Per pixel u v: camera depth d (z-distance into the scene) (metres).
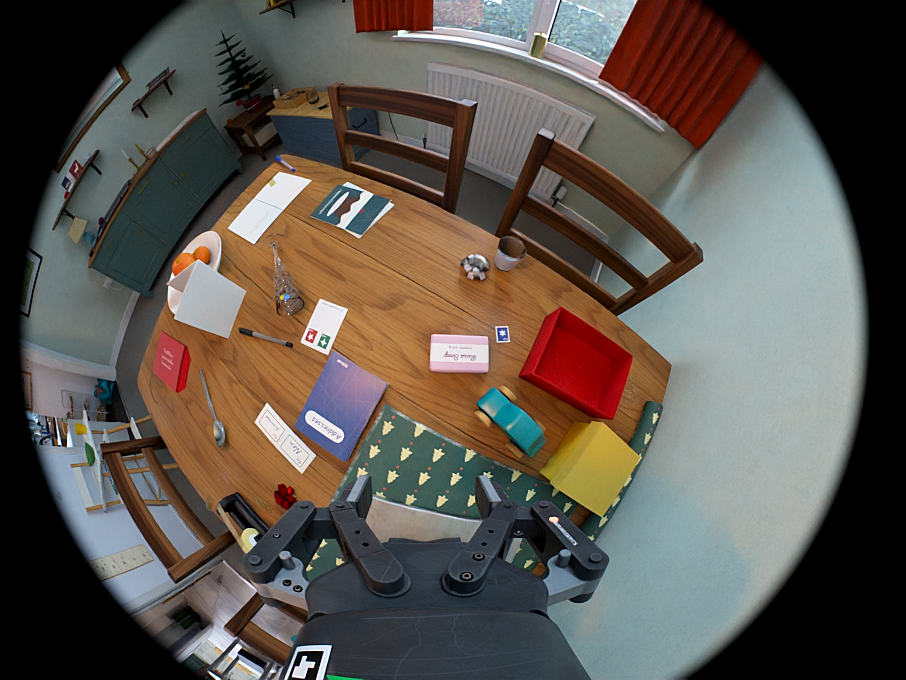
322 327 0.389
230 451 0.321
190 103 0.585
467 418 0.368
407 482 0.339
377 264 0.422
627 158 0.773
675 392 0.376
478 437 0.362
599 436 0.289
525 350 0.398
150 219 0.791
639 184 0.845
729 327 0.272
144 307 1.087
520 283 0.426
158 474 0.263
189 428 0.318
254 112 1.086
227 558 0.714
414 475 0.342
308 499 0.317
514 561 0.304
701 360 0.332
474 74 0.718
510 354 0.395
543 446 0.361
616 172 0.884
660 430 0.366
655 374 0.399
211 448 0.316
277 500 0.292
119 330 0.921
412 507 0.320
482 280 0.424
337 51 0.762
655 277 0.411
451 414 0.368
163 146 0.551
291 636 0.541
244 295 0.396
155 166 0.583
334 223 0.436
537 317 0.413
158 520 0.471
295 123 1.136
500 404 0.342
